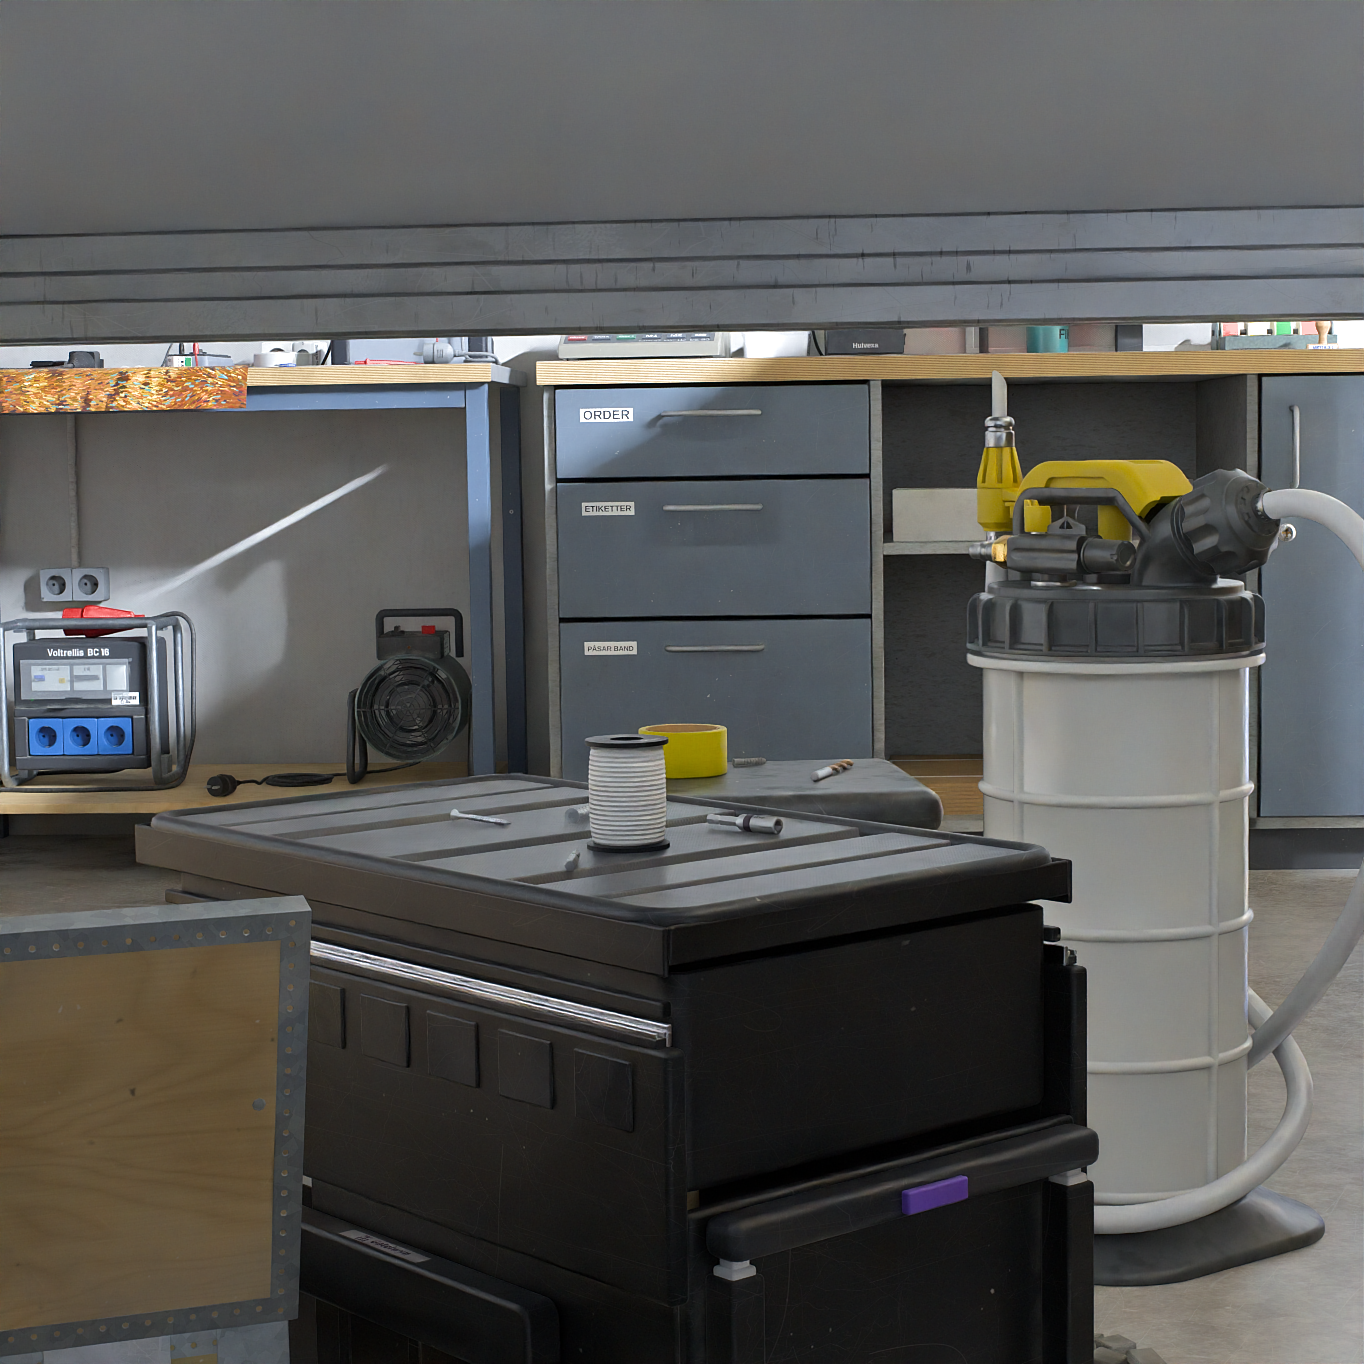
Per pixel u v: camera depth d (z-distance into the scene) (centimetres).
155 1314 153.2
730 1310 147.9
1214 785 246.6
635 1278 150.3
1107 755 244.7
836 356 459.5
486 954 162.0
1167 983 246.6
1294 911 429.9
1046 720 246.9
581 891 157.2
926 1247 161.0
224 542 532.3
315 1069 174.3
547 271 108.1
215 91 66.4
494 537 529.8
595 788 172.4
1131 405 519.8
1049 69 64.9
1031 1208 166.9
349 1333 175.6
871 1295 158.2
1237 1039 252.3
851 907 156.4
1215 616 245.1
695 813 189.5
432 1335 163.1
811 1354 155.3
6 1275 149.2
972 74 65.6
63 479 532.6
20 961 143.3
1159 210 104.9
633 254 106.8
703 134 77.6
